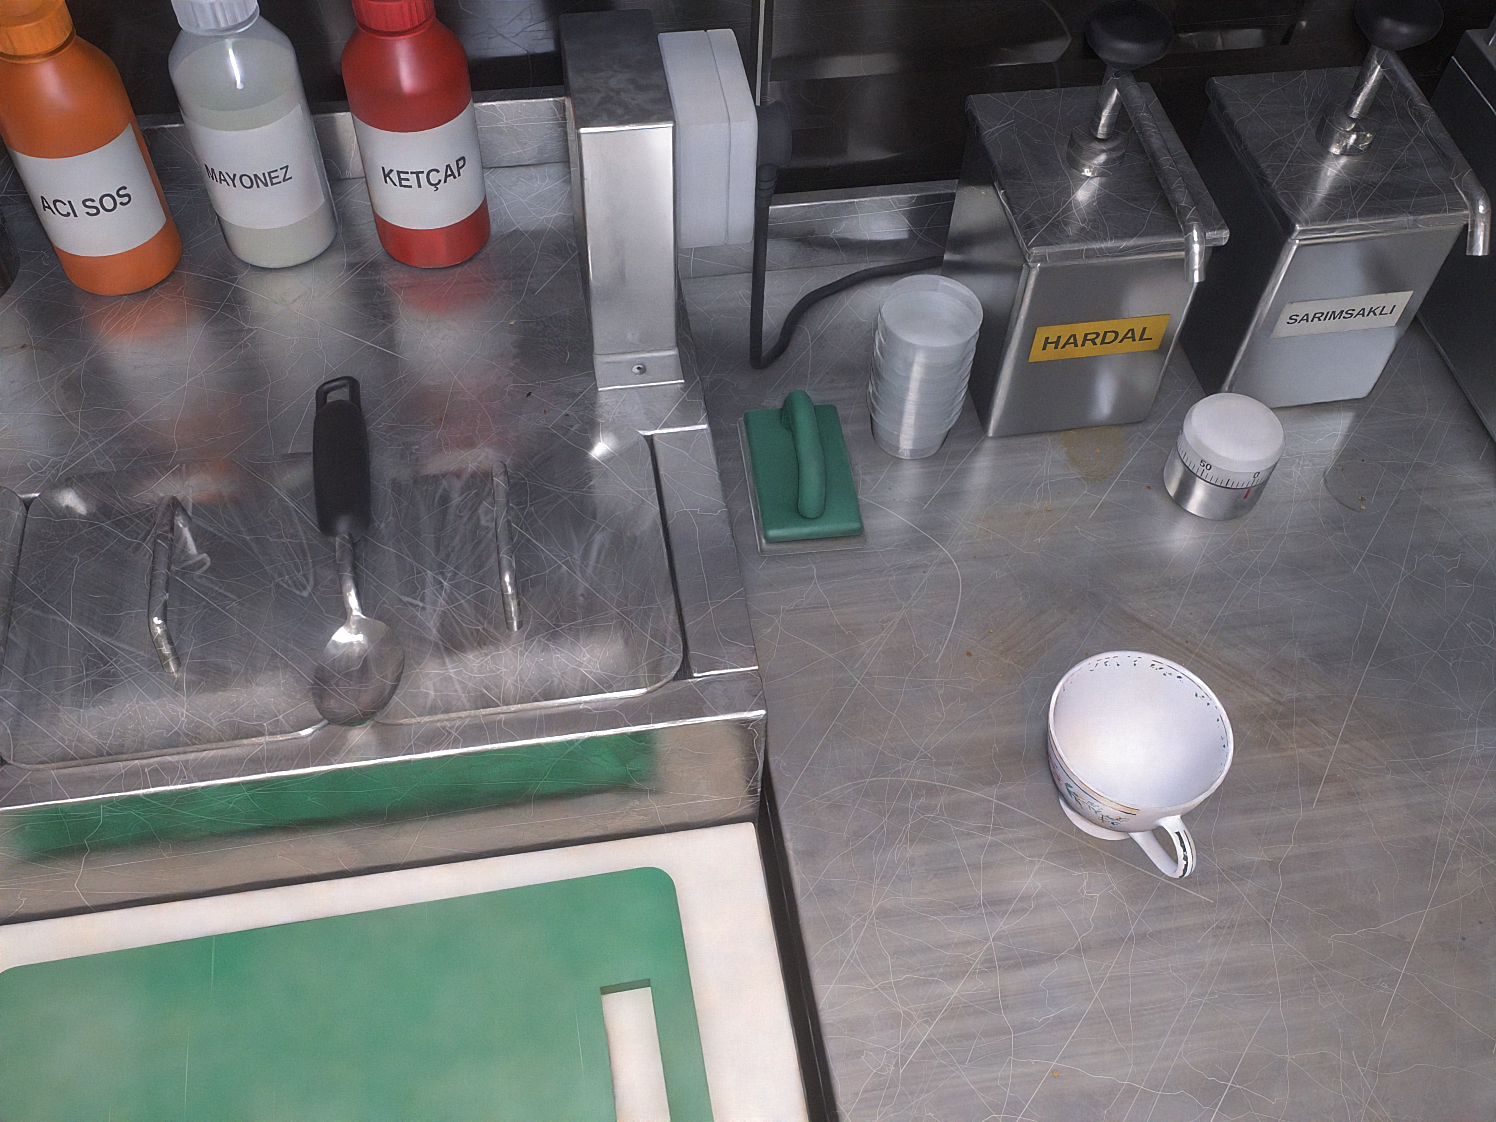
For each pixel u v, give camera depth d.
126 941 0.726
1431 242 0.862
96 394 0.797
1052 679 0.839
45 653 0.688
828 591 0.870
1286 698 0.837
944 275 0.991
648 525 0.750
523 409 0.802
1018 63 0.964
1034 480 0.929
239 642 0.693
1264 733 0.823
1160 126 0.879
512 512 0.746
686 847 0.767
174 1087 0.673
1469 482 0.942
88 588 0.708
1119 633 0.860
